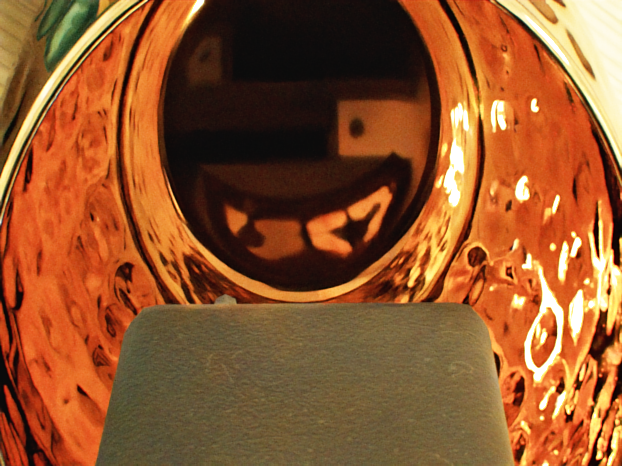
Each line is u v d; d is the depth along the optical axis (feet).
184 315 0.432
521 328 0.834
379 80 0.900
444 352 0.412
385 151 0.910
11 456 0.620
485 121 0.886
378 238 0.922
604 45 0.902
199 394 0.395
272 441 0.376
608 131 0.584
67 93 0.824
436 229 0.913
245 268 0.924
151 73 0.892
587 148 0.777
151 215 0.906
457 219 0.905
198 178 0.911
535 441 0.776
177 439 0.377
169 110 0.901
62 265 0.826
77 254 0.844
